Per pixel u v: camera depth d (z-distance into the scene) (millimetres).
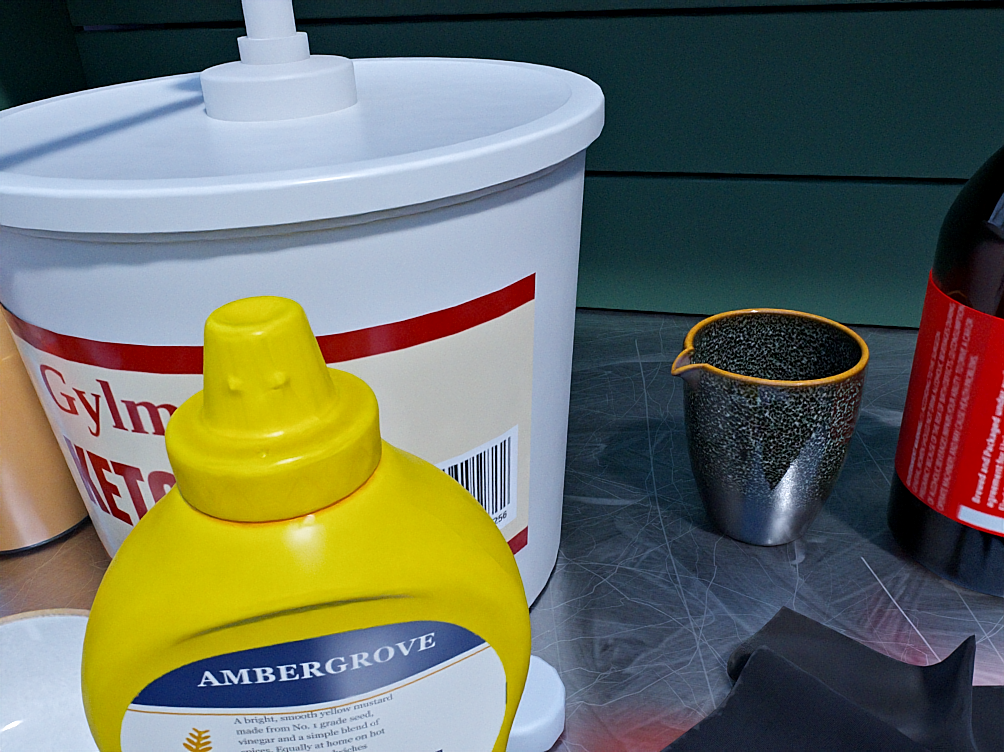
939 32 492
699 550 386
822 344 387
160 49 624
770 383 335
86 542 414
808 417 339
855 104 520
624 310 627
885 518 400
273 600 153
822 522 400
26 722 296
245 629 157
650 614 352
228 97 291
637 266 603
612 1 530
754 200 562
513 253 267
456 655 179
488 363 277
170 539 162
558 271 296
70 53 637
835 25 504
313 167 226
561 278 300
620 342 580
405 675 174
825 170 542
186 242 225
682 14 529
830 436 346
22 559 404
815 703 286
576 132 267
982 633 334
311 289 236
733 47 524
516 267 271
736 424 349
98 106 337
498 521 312
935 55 497
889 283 563
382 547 162
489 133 257
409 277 245
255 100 289
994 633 334
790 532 379
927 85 505
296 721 171
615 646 338
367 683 171
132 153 258
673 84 542
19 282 253
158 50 625
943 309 325
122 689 165
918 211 538
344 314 242
